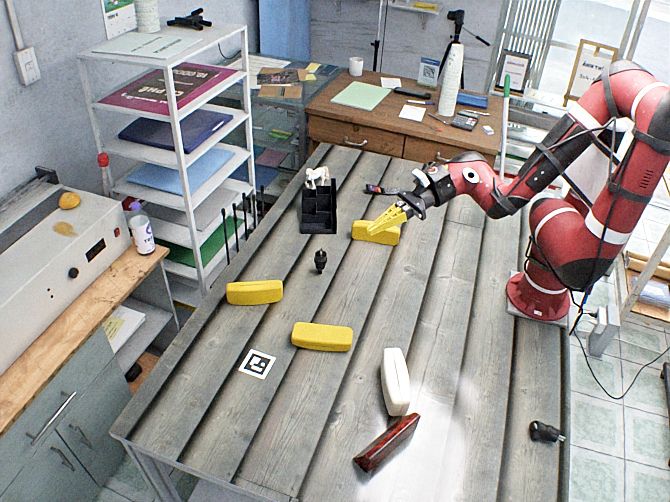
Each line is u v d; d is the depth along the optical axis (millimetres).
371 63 3626
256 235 1653
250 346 1298
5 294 1228
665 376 2145
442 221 1763
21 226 1452
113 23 1841
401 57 3511
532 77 3232
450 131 2132
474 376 1252
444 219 1772
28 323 1304
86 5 1680
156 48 1364
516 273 1545
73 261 1428
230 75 1646
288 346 1304
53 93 1676
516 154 3389
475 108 2350
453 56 2072
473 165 1174
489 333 1367
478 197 1172
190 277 1822
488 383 1236
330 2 3434
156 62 1285
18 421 1190
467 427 1137
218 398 1170
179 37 1449
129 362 1716
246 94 1738
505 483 1027
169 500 1362
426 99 2389
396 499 998
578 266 1064
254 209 1837
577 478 1829
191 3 2281
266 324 1359
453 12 3014
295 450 1078
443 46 3345
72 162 1877
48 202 1555
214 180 1732
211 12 2464
